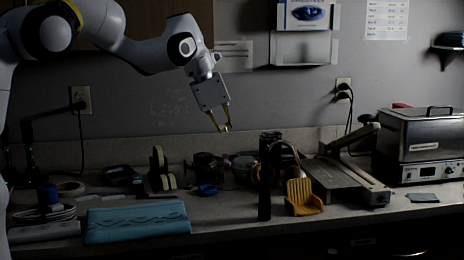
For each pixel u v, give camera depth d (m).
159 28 1.324
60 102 1.627
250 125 1.824
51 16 0.764
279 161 1.574
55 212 1.220
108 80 1.646
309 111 1.869
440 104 2.012
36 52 0.768
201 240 1.195
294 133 1.858
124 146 1.706
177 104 1.730
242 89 1.775
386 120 1.555
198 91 1.248
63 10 0.794
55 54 0.787
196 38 1.178
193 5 1.329
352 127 1.915
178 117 1.745
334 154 1.693
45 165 1.656
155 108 1.714
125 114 1.694
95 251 1.133
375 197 1.331
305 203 1.357
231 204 1.372
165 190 1.489
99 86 1.644
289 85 1.817
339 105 1.894
